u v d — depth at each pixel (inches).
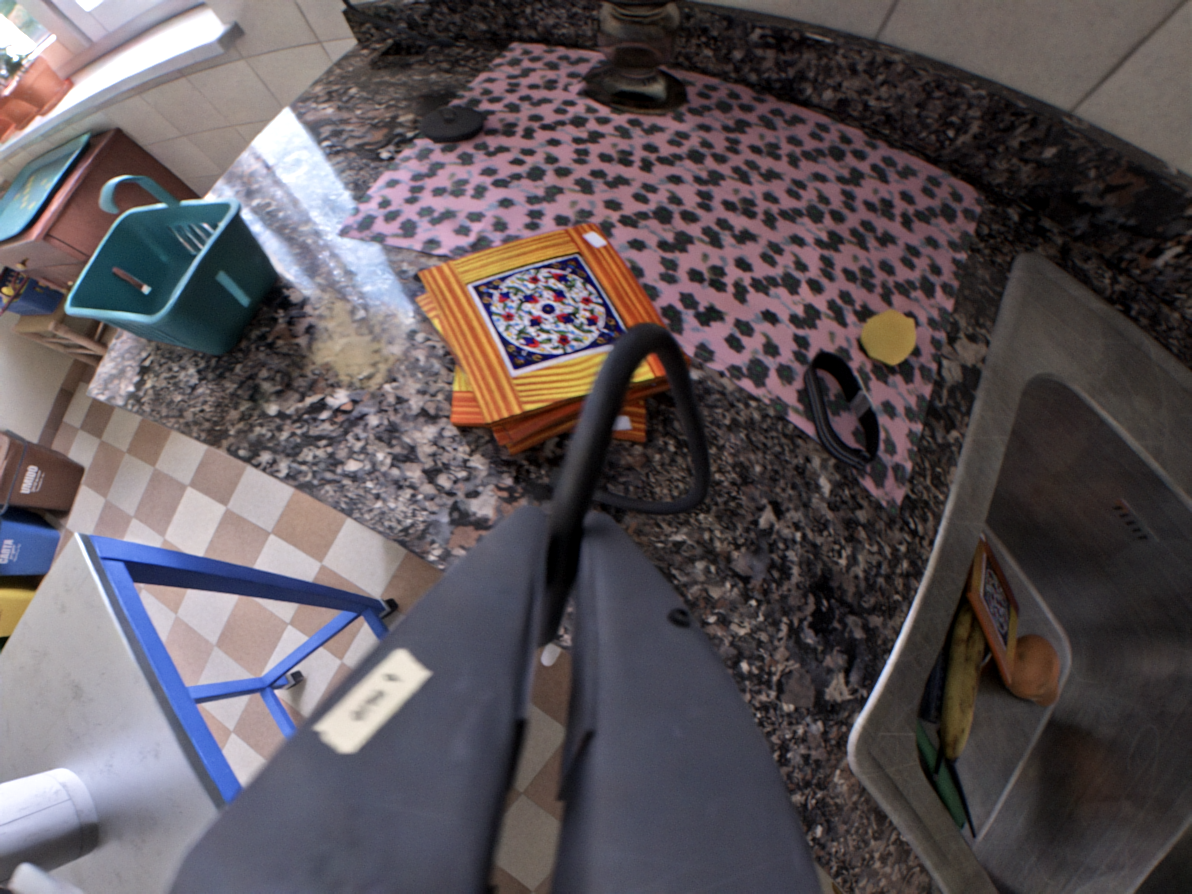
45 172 20.29
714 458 7.74
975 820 7.54
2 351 49.48
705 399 7.50
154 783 14.24
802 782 7.73
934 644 5.37
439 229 9.11
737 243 5.58
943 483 4.41
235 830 2.14
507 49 5.49
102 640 14.48
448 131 7.52
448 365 9.97
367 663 2.67
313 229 10.60
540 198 7.65
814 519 6.82
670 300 7.14
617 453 8.73
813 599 7.17
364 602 39.32
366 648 49.38
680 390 3.71
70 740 15.97
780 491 7.12
